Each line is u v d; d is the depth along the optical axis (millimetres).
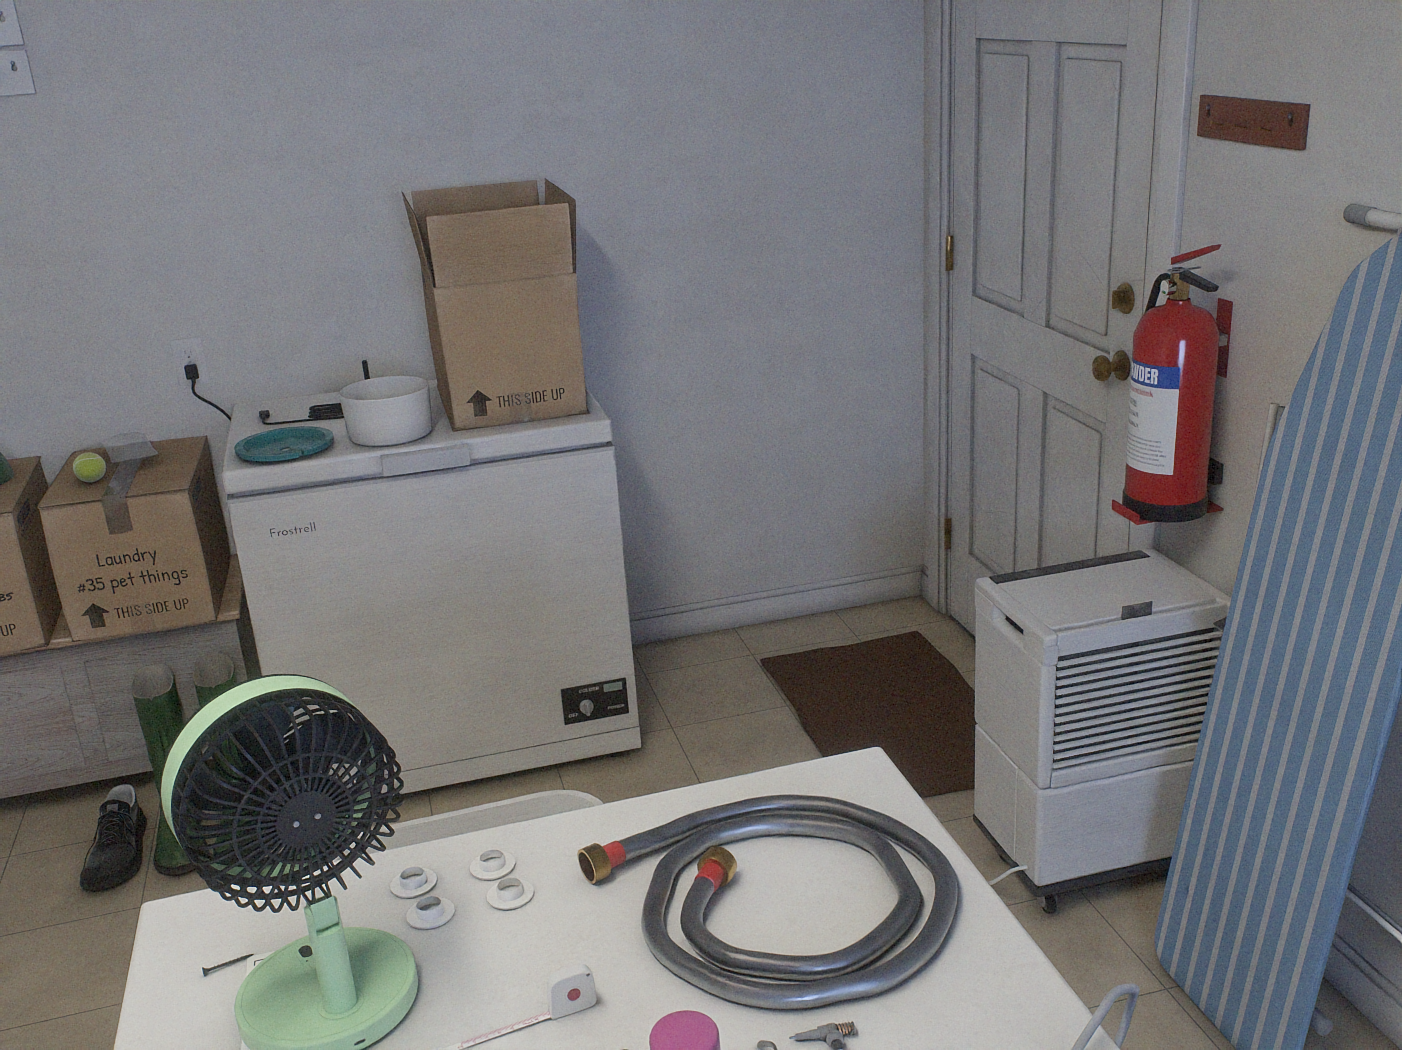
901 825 1251
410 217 3016
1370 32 2045
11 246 3118
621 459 3685
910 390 3845
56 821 3209
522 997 1100
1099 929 2632
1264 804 2243
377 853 1303
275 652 2968
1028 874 2642
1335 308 2079
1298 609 2161
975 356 3524
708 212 3516
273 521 2868
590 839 1298
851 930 1147
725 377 3684
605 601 3136
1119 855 2644
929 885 1196
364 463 2873
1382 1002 2336
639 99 3373
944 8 3349
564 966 1131
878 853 1221
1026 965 1093
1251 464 2470
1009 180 3191
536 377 2978
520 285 2898
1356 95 2090
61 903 2912
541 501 3011
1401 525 1959
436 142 3282
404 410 2879
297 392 3396
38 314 3181
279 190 3226
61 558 2954
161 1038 1088
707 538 3835
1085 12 2772
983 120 3272
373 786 1027
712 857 1203
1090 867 2635
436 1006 1097
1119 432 2884
